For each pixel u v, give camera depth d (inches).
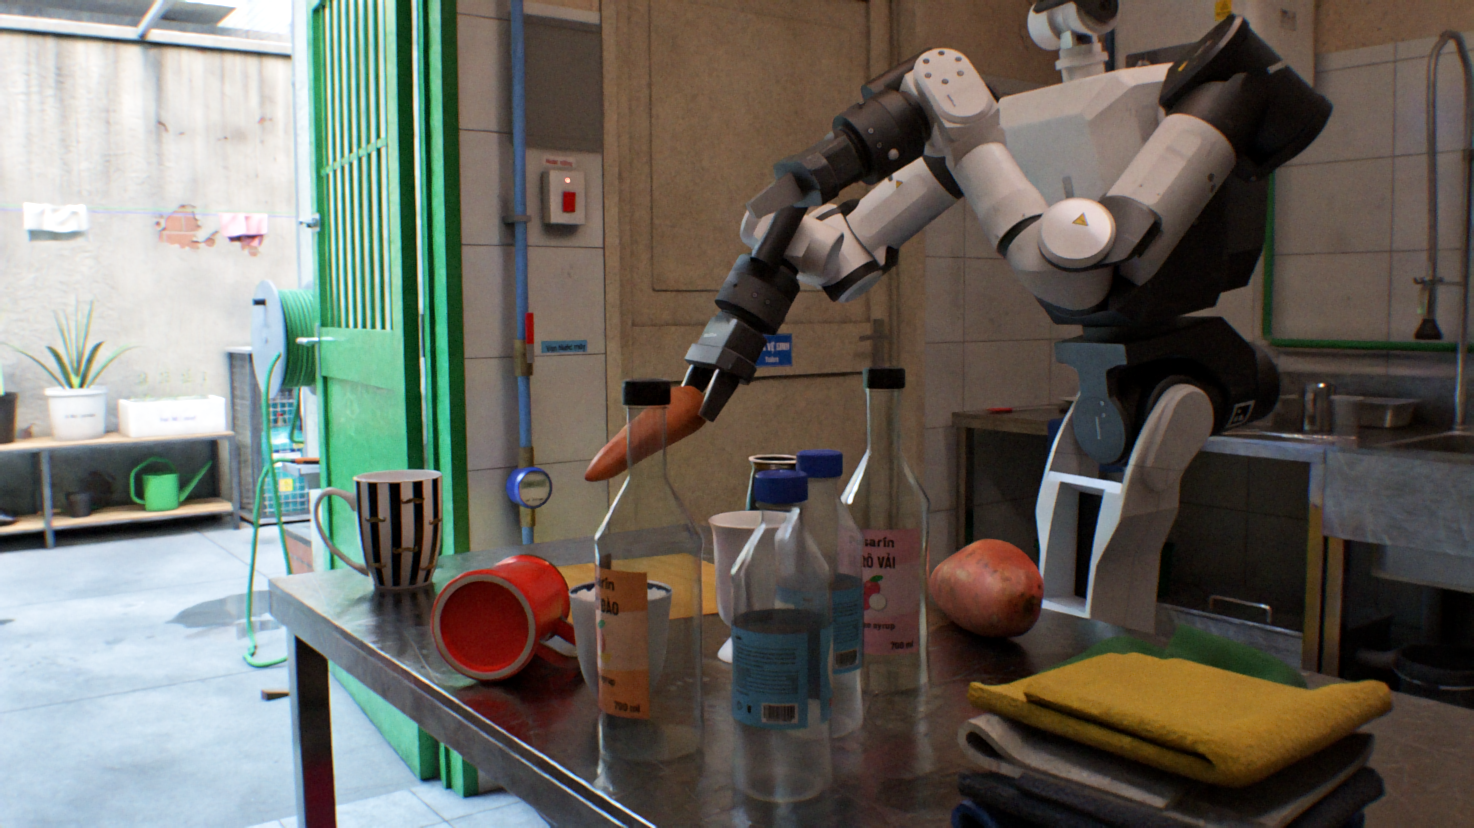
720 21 122.77
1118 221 47.75
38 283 229.54
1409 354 122.69
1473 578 96.26
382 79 133.49
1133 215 47.68
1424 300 109.07
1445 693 99.31
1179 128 49.02
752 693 29.31
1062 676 27.36
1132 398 58.83
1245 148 49.72
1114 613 58.82
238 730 124.34
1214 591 125.87
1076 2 54.68
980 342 143.50
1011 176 50.69
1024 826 24.80
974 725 25.16
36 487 230.04
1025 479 150.11
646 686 31.68
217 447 250.22
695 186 122.36
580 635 35.78
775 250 57.42
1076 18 55.46
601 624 32.20
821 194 50.84
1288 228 132.58
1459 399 115.22
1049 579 61.52
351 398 128.35
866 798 29.74
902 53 135.59
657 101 118.98
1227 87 49.07
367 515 51.70
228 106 248.46
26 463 230.40
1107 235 47.19
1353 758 24.12
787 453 132.24
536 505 105.98
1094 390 59.66
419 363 107.85
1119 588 58.84
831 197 51.41
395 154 106.14
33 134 227.05
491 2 103.75
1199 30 124.28
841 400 136.40
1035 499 151.53
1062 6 56.66
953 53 52.55
